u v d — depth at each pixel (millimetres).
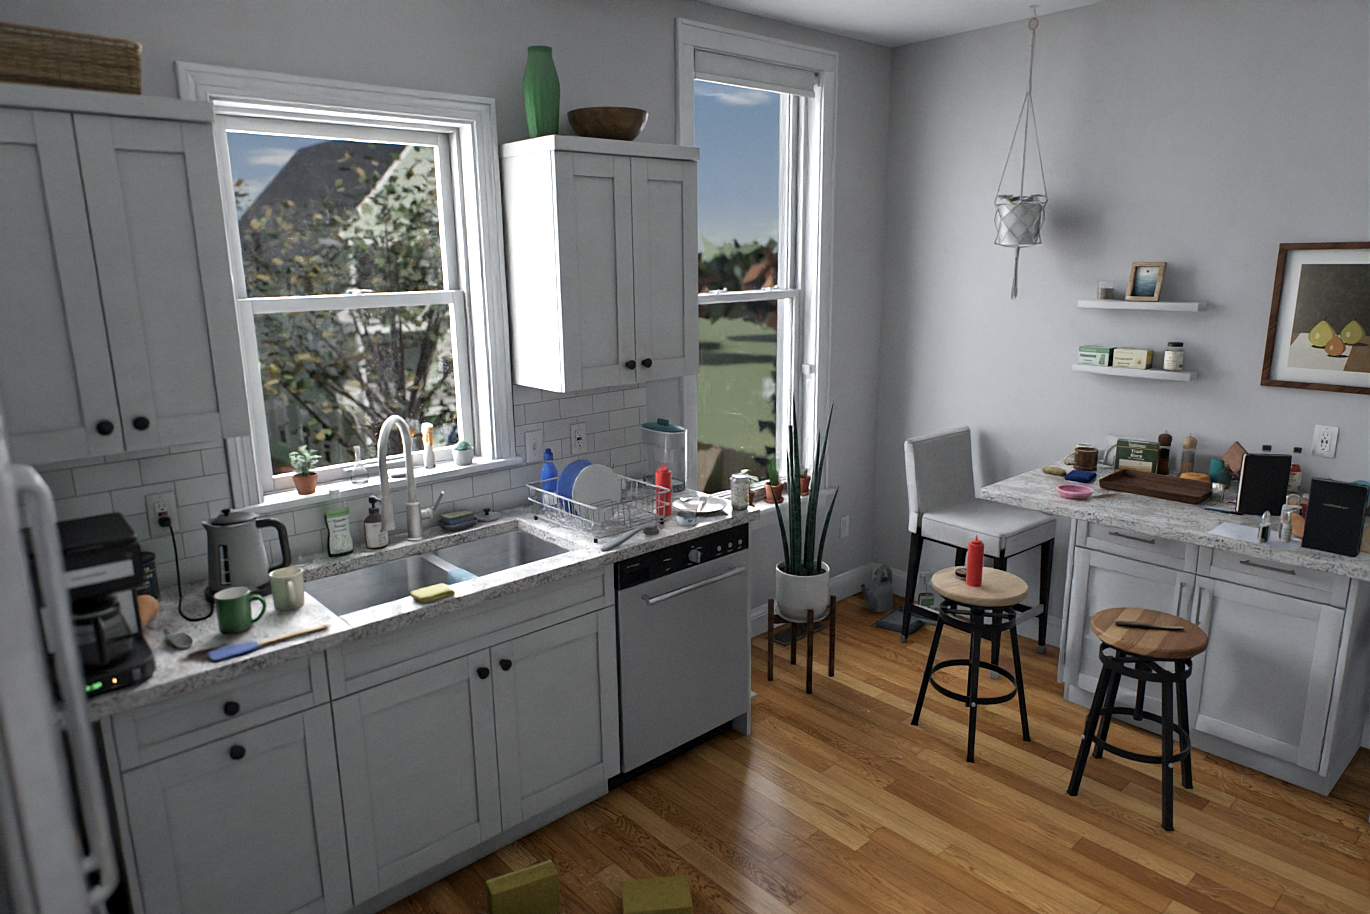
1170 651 2712
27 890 977
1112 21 3499
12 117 1847
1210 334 3416
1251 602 2972
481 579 2508
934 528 3898
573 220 2807
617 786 3054
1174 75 3367
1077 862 2659
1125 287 3621
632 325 3035
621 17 3196
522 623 2583
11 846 962
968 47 3958
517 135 2993
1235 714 3072
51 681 1844
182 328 2126
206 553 2535
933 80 4110
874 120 4246
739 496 3122
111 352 2030
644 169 2963
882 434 4647
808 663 3653
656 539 2841
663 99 3381
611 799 2994
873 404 4610
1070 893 2532
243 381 2228
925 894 2535
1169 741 2782
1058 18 3650
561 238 2788
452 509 3042
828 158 4044
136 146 1999
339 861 2312
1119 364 3610
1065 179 3732
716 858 2696
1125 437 3644
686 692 3085
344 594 2697
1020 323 3981
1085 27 3577
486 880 2616
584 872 2644
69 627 1270
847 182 4185
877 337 4541
